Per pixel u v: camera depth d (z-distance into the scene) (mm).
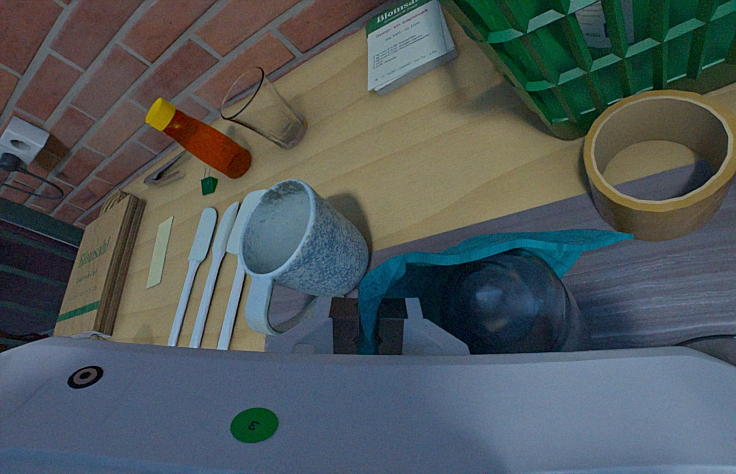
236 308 476
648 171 260
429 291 242
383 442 71
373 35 507
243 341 454
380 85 458
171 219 691
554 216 292
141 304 652
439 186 370
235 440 71
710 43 259
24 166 820
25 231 1334
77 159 874
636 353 93
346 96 512
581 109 306
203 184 642
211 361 93
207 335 501
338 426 75
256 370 90
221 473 64
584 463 64
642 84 280
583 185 287
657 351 93
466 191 350
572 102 252
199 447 69
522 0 388
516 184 323
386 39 486
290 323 344
